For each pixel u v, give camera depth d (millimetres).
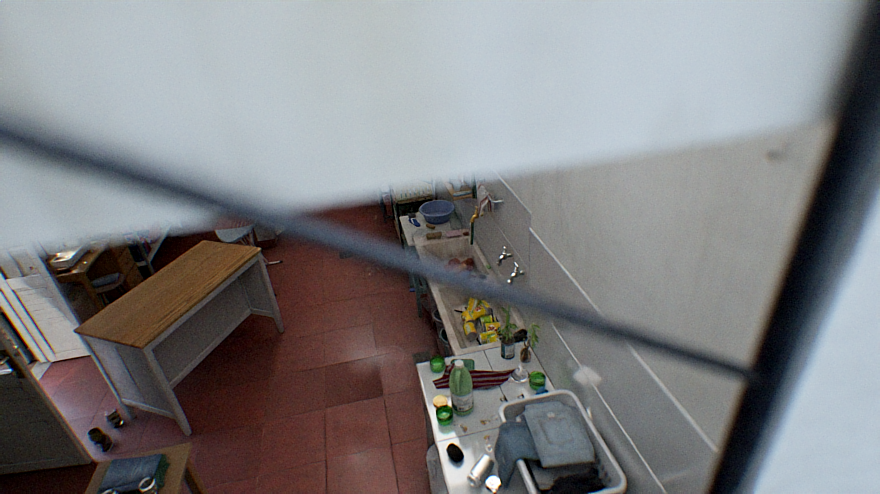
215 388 3889
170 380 3654
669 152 1227
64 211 270
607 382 1800
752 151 974
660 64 298
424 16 258
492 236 3319
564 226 1947
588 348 1914
